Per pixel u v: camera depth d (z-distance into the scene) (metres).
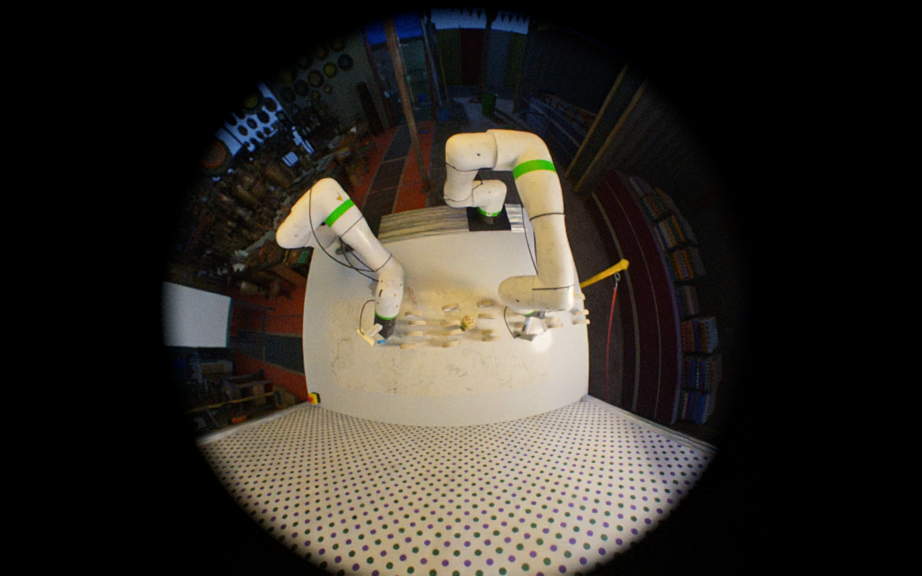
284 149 1.542
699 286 0.927
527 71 1.220
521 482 0.286
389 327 0.671
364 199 1.881
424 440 0.588
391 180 1.934
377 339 0.816
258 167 0.668
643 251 1.007
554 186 0.293
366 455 0.415
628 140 0.661
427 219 0.902
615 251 1.450
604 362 1.379
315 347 0.812
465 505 0.227
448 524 0.165
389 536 0.111
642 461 0.153
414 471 0.371
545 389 0.743
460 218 0.892
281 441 0.290
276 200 1.007
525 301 0.440
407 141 2.213
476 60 2.458
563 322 0.806
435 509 0.212
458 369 0.781
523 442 0.504
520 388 0.751
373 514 0.163
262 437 0.246
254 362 1.448
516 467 0.362
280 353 1.485
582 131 1.220
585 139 1.103
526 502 0.206
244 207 0.776
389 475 0.331
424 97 2.814
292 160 1.969
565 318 0.810
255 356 1.469
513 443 0.512
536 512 0.165
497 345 0.797
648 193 0.793
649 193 0.755
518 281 0.455
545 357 0.776
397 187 1.889
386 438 0.571
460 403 0.747
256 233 0.994
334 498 0.170
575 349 0.775
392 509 0.193
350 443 0.467
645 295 1.056
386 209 1.809
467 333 0.813
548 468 0.314
